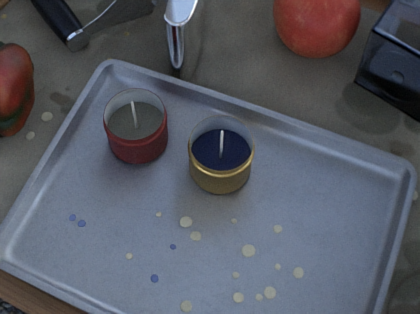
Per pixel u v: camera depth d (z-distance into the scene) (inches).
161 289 17.34
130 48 22.29
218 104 19.95
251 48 21.53
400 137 18.79
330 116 19.59
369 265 16.72
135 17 22.82
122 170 19.59
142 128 19.41
